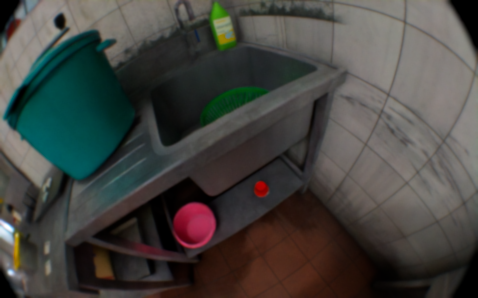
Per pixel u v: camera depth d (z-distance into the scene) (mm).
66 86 162
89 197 254
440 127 142
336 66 344
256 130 295
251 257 793
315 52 410
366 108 354
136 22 436
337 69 334
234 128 268
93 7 272
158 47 536
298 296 583
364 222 559
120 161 303
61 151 198
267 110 280
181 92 602
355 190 556
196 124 732
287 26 430
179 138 635
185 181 1209
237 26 666
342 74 328
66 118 183
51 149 179
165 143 343
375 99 310
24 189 349
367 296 426
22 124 101
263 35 564
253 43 600
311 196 935
